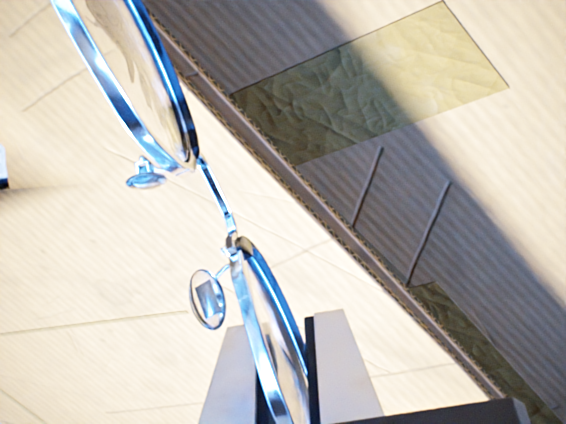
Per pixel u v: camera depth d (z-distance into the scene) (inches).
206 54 23.88
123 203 25.29
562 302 26.58
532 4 20.43
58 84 22.82
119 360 30.91
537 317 27.30
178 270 26.68
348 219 26.63
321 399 7.25
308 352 7.81
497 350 28.78
